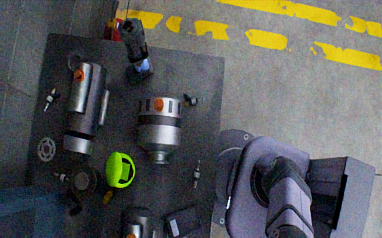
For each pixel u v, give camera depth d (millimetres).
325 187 769
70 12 1234
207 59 1088
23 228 671
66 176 975
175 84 1064
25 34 887
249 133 1834
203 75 1078
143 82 1054
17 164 907
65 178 962
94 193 985
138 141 905
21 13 850
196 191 1020
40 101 1008
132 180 1004
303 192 641
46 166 980
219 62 1090
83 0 1371
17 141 898
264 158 826
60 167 976
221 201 1668
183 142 1038
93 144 946
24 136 942
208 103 1066
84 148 900
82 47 1050
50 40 1042
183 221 977
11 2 786
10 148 858
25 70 912
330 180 744
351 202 688
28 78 938
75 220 965
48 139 989
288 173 657
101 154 1005
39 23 972
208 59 1088
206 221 1009
